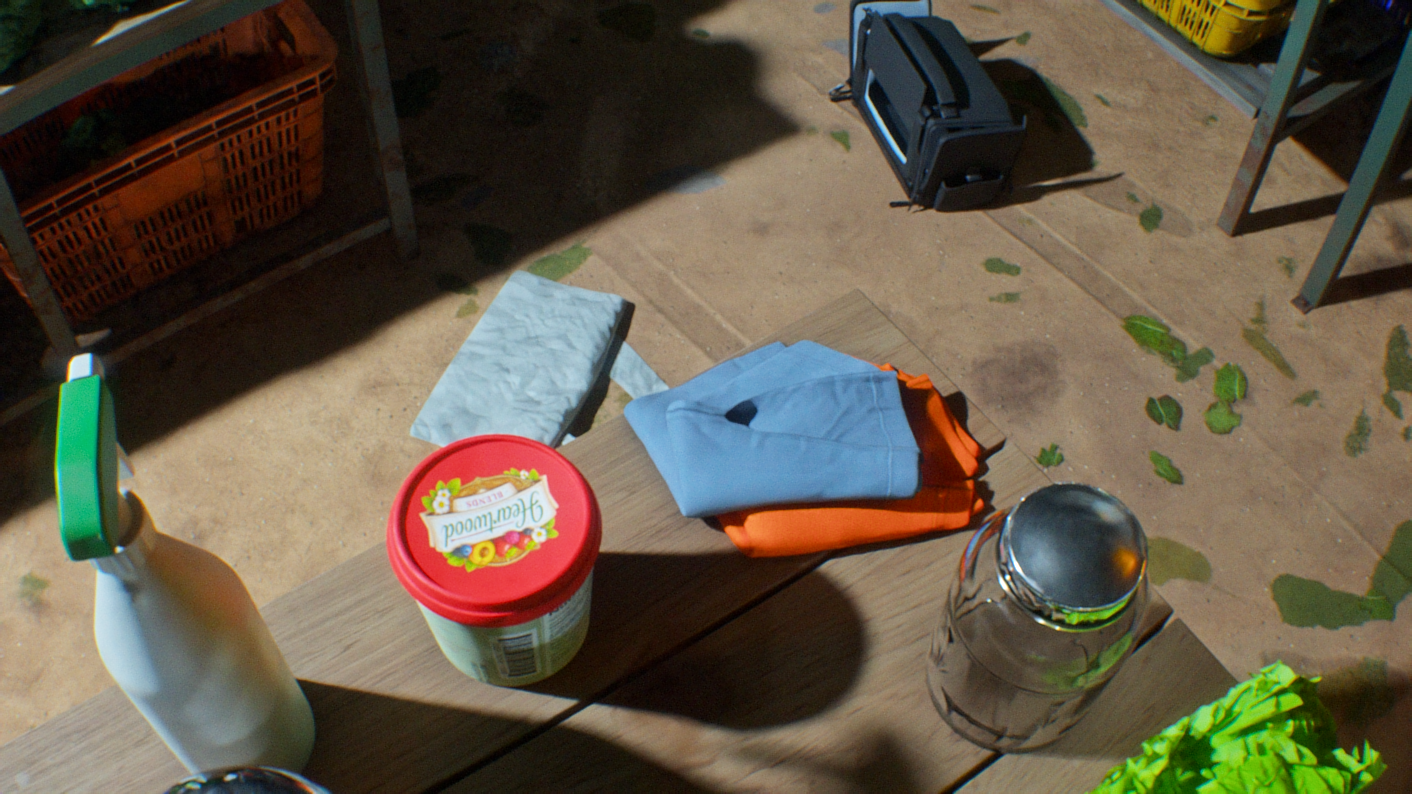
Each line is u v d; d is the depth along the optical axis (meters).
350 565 0.790
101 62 1.352
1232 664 1.536
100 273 1.768
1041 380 1.811
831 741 0.728
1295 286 1.942
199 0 1.383
